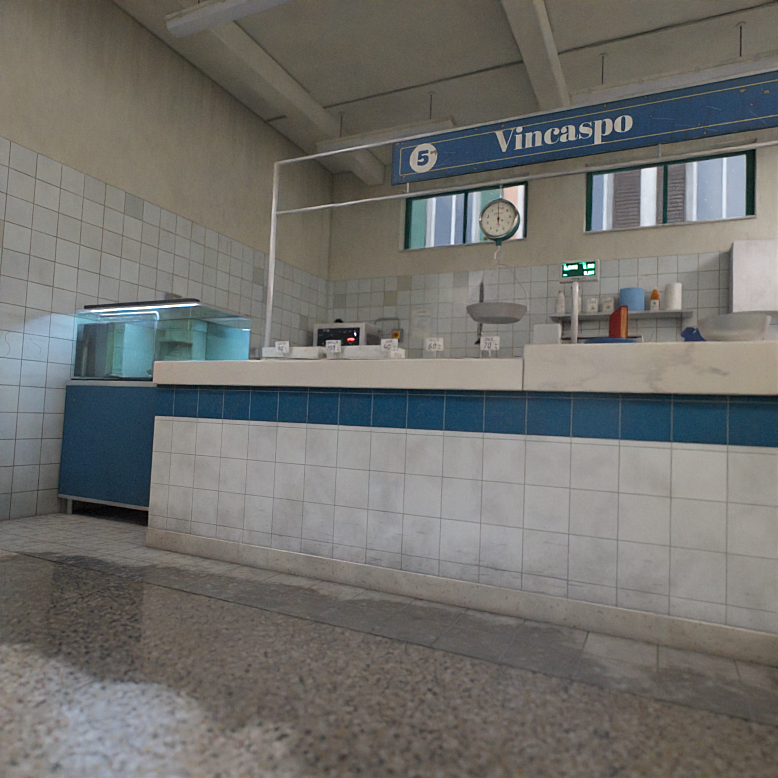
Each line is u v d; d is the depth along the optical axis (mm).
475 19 3725
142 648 1554
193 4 3498
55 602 1883
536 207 5222
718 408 1708
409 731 1199
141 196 3928
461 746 1152
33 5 3237
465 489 2032
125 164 3807
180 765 1053
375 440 2199
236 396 2507
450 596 2021
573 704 1344
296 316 5617
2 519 3118
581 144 2710
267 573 2317
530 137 2819
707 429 1717
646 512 1775
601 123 2677
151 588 2070
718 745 1195
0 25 3077
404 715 1263
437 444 2089
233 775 1031
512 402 1978
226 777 1024
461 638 1715
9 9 3118
